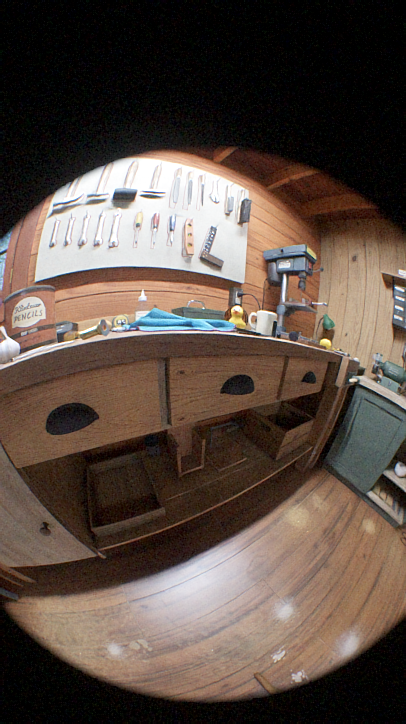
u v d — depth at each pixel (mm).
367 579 410
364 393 804
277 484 1105
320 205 391
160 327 308
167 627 366
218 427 1191
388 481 907
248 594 518
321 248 863
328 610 354
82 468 671
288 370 465
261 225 601
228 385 364
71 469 522
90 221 258
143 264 512
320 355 478
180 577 586
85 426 230
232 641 318
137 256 477
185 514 640
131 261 479
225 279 756
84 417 227
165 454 938
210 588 549
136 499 666
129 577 543
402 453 809
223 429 1189
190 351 260
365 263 604
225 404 398
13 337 190
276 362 421
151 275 582
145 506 644
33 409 182
